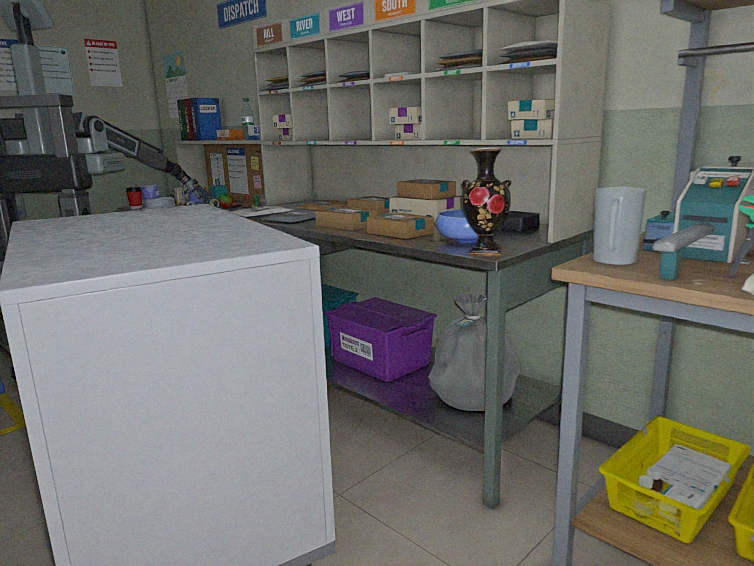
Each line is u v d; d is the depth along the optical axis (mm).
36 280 1049
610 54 1839
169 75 3907
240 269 1201
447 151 2337
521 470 1987
